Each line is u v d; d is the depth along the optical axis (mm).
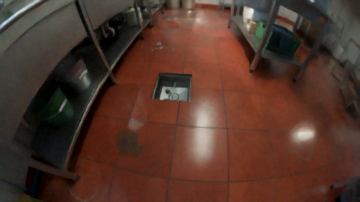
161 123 811
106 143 743
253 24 1013
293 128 716
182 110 858
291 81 1001
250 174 594
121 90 994
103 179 613
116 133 782
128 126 808
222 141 722
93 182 598
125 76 1091
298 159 582
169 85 1170
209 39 1430
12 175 306
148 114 853
